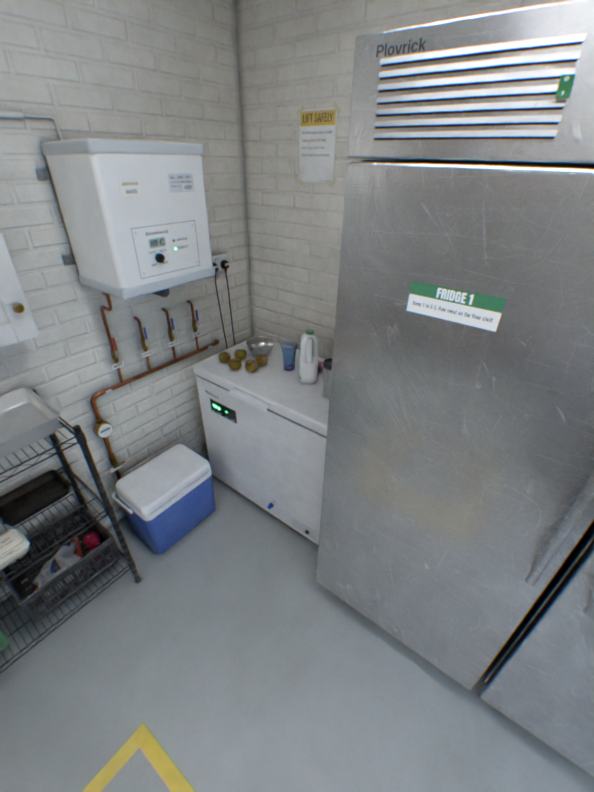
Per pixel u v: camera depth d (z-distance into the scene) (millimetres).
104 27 1270
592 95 534
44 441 1614
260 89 1722
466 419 887
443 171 696
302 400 1676
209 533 2049
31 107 1192
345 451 1199
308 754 1270
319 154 1683
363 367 1011
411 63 655
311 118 1633
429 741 1301
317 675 1478
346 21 1387
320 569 1623
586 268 625
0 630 1364
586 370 689
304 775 1223
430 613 1282
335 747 1287
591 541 886
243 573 1851
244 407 1823
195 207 1422
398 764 1248
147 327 1837
